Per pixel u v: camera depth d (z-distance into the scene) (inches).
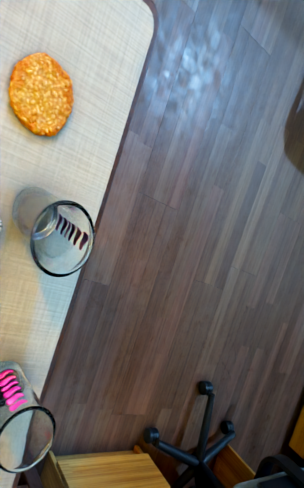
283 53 59.21
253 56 56.01
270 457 55.32
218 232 61.38
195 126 53.36
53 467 51.55
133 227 51.81
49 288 14.61
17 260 13.64
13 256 13.53
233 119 56.96
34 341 14.84
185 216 56.58
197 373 67.40
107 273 51.35
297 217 72.10
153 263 55.43
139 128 48.47
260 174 63.37
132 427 61.60
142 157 49.80
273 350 79.14
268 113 60.74
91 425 56.64
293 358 84.39
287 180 67.66
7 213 13.04
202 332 65.41
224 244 62.89
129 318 55.53
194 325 63.82
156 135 50.15
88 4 12.80
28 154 12.93
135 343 57.42
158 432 63.07
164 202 53.70
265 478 54.51
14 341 14.38
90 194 14.56
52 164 13.46
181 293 60.22
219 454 76.97
